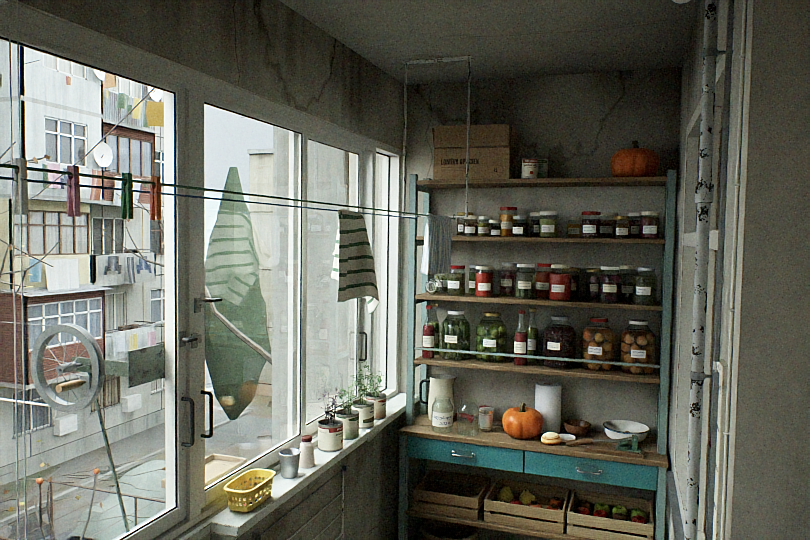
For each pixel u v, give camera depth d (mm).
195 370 1854
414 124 3399
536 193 3205
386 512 3352
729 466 1233
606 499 3122
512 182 2984
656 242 2789
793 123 1128
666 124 2993
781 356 1151
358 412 2729
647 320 3059
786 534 1161
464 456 2991
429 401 3294
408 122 3410
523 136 3214
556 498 3156
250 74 2047
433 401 3268
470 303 3342
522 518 2978
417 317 3442
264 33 2116
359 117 2864
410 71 3118
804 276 1133
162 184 1099
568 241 2912
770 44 1134
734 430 1190
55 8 1356
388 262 3447
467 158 2864
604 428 3018
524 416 2982
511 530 2972
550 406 3087
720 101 1864
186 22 1750
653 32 2477
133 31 1568
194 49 1785
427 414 3403
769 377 1158
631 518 2955
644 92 3018
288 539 2340
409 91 3400
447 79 3266
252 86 2060
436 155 3120
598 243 3118
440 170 3118
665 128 2995
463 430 3131
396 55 2845
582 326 3160
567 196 3156
